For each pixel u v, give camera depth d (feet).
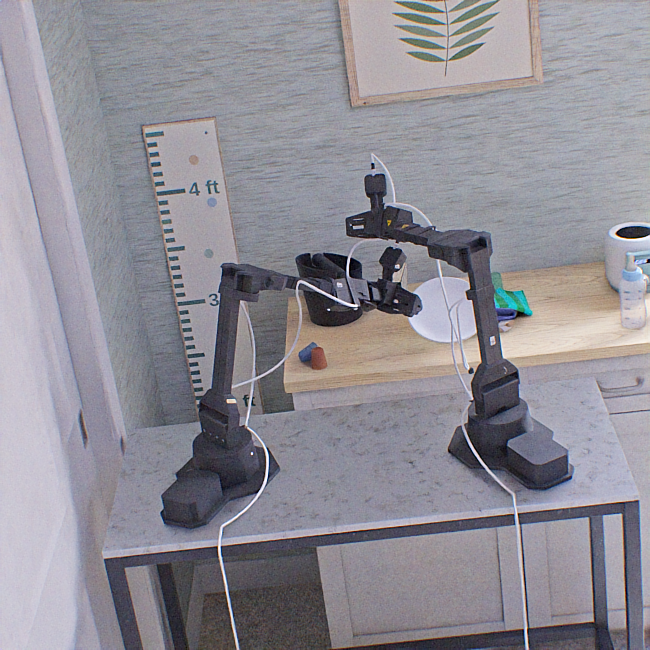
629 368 10.492
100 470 10.357
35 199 9.417
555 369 10.498
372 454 9.590
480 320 9.082
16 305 8.191
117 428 10.244
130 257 11.672
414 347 10.733
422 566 11.319
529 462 8.943
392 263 10.099
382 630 11.604
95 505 10.165
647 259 10.838
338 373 10.513
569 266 11.683
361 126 11.238
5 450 7.670
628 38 10.918
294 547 8.948
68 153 9.811
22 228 9.112
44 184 9.370
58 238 9.542
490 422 9.247
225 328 9.218
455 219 11.588
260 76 11.059
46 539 8.374
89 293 9.792
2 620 7.277
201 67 11.028
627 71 11.034
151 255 11.737
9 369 7.924
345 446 9.729
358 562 11.303
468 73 11.002
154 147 11.277
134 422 11.059
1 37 8.933
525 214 11.567
